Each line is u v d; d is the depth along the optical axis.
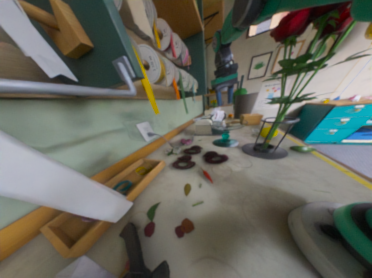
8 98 0.164
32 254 0.170
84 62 0.161
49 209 0.209
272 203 0.195
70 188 0.096
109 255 0.155
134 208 0.225
